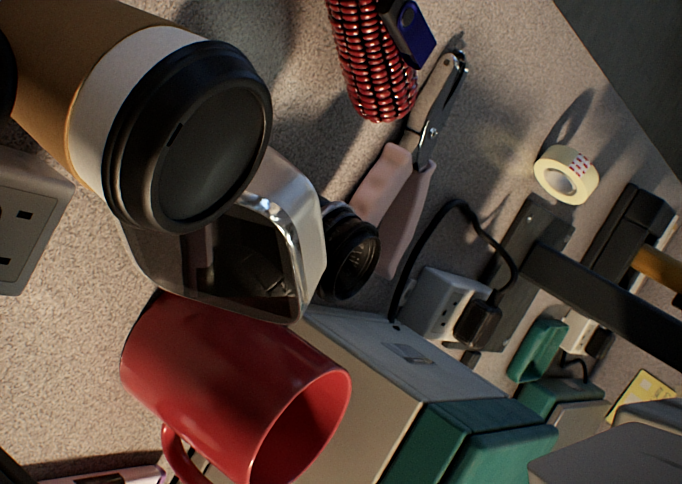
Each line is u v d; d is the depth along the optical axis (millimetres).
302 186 414
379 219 624
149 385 505
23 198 360
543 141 859
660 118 4699
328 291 542
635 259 1171
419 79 621
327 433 538
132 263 483
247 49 469
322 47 518
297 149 550
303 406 547
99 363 504
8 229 362
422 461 555
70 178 419
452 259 830
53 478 524
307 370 483
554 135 874
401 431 563
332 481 579
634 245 1142
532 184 894
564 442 1323
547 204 959
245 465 474
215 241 427
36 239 377
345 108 568
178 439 569
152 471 587
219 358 488
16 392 463
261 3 460
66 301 458
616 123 1003
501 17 669
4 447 477
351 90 522
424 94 625
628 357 1561
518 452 611
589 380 1584
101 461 553
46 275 438
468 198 788
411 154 629
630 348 1562
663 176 1288
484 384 704
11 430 475
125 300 494
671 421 746
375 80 508
